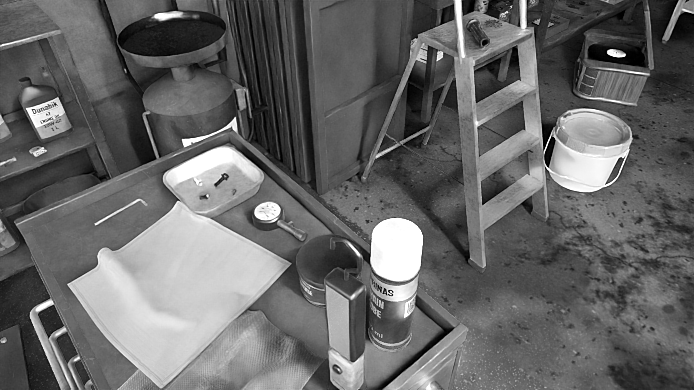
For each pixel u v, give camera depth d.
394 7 2.046
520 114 2.759
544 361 1.670
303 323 0.775
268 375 0.690
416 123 2.709
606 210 2.194
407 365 0.721
